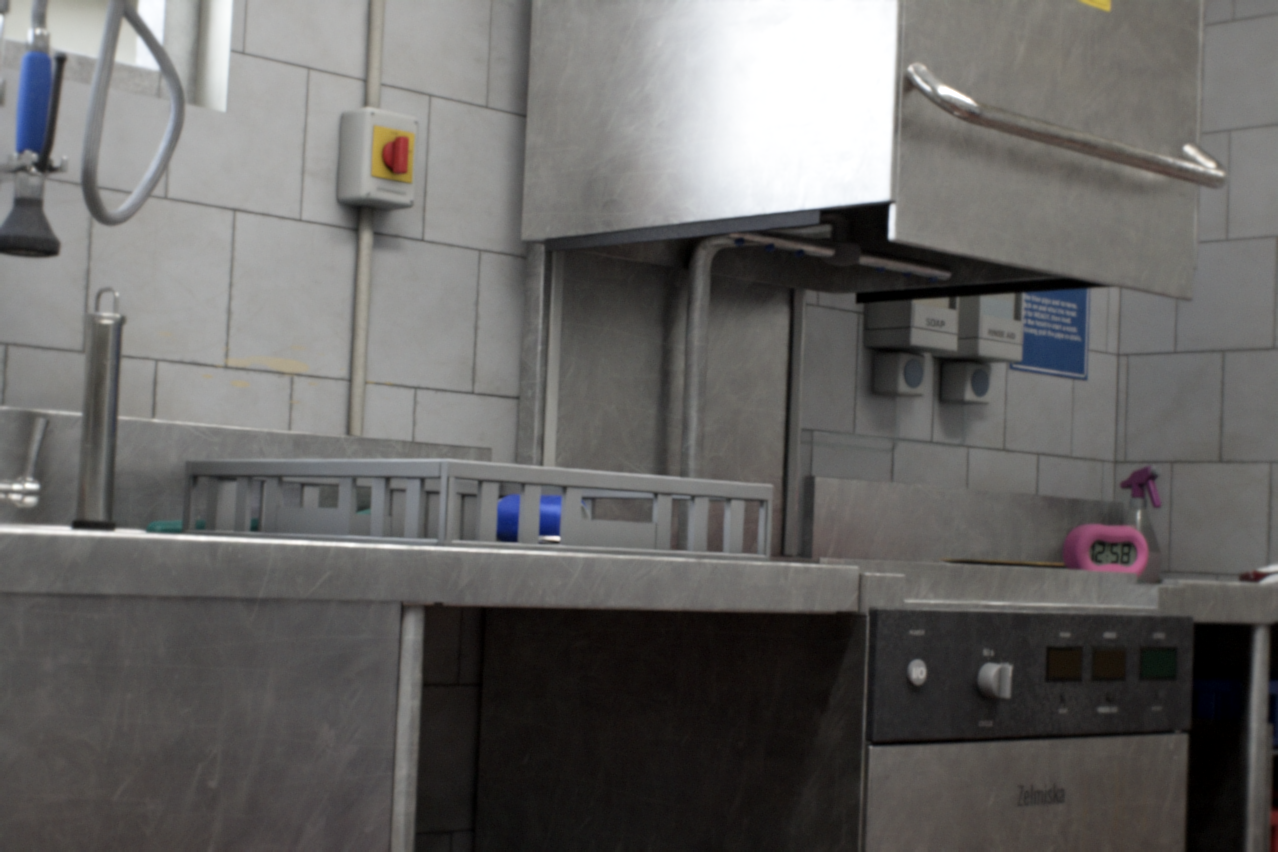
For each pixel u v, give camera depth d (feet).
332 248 9.760
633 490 8.250
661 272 10.952
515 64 10.503
